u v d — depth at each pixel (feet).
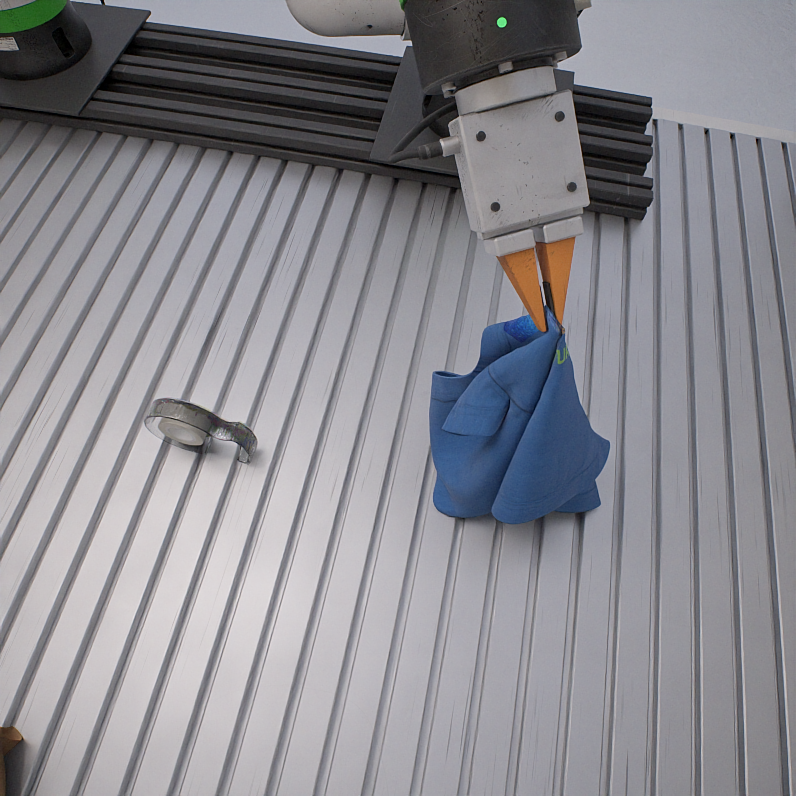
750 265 2.674
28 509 2.056
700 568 2.040
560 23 1.156
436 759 1.754
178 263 2.619
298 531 2.095
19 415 2.218
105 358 2.343
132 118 2.826
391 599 1.962
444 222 2.777
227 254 2.600
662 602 1.983
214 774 1.716
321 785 1.747
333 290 2.577
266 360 2.362
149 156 2.864
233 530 2.049
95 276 2.525
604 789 1.762
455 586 1.988
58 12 2.779
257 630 1.904
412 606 1.954
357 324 2.501
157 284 2.515
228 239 2.639
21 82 2.866
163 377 2.312
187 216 2.694
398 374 2.352
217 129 2.792
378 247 2.695
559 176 1.319
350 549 2.033
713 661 1.901
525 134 1.287
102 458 2.152
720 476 2.197
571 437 1.726
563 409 1.612
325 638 1.900
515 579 2.004
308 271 2.572
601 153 2.841
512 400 1.647
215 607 1.931
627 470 2.197
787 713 1.835
